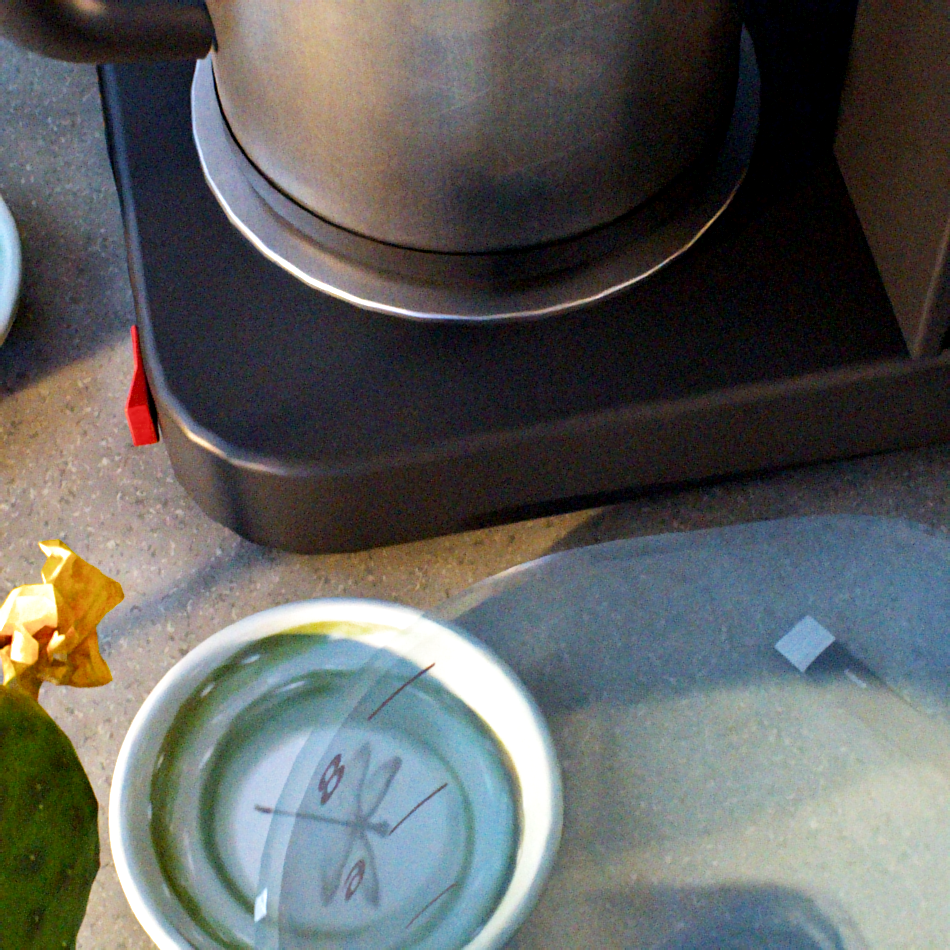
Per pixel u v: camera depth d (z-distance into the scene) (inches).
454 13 16.36
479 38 16.60
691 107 18.61
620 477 19.64
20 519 20.51
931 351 18.89
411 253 19.03
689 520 20.35
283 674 19.05
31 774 11.79
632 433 19.04
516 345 19.23
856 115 19.28
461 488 19.24
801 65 20.75
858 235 19.79
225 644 18.76
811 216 19.91
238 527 19.77
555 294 19.39
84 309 21.78
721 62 18.70
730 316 19.34
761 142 20.38
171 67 21.04
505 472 19.16
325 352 19.23
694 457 19.60
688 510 20.41
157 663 19.68
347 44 16.94
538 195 18.36
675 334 19.25
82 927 18.38
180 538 20.36
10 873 11.37
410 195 18.36
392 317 19.42
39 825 11.62
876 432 19.89
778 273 19.58
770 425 19.40
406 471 18.81
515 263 19.09
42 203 22.50
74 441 20.96
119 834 17.83
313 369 19.14
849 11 18.91
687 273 19.60
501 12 16.36
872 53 18.48
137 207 20.14
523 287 19.44
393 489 19.02
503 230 18.70
